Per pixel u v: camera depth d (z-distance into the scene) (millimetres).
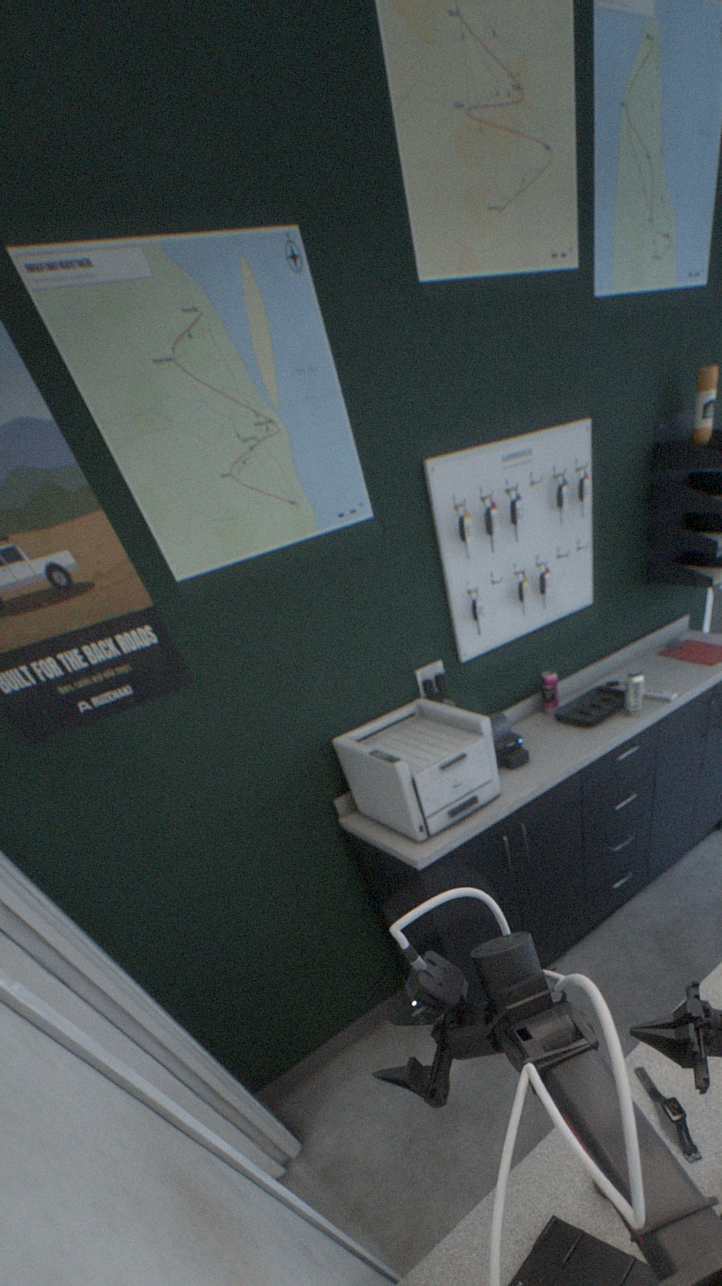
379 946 2202
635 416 1797
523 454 1590
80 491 1049
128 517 1111
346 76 1019
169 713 1325
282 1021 2050
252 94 957
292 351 1154
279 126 994
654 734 2109
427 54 1075
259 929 1789
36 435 980
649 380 1766
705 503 1908
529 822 1858
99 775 1291
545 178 1307
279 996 1982
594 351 1596
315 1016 2153
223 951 1739
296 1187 1965
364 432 1312
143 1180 369
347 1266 821
